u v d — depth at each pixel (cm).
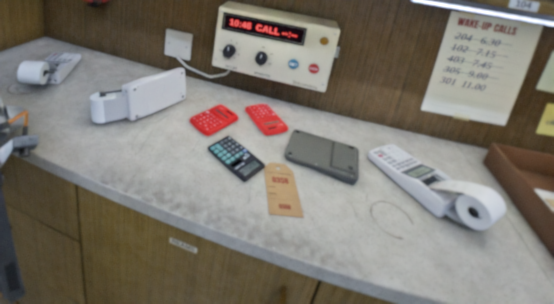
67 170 49.6
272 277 42.3
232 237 41.9
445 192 51.1
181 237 45.9
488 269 38.9
